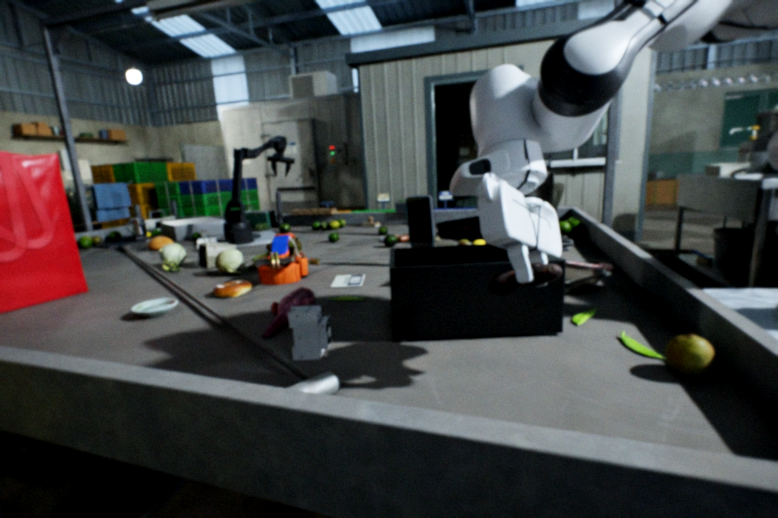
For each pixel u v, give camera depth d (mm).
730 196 2493
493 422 379
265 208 8397
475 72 5076
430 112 5333
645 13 499
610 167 1448
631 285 988
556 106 515
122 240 2311
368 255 1515
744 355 540
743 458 318
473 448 360
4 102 8301
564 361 632
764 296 945
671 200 7693
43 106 9013
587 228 1642
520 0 8572
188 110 11495
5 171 1030
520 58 4911
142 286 1243
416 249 875
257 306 987
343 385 598
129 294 1161
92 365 548
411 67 5276
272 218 2522
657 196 7734
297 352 684
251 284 1195
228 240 1906
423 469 383
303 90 8124
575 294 945
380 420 392
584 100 488
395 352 696
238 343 771
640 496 320
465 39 4914
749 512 296
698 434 452
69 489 1407
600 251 1369
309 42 10045
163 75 11473
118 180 5898
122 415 518
